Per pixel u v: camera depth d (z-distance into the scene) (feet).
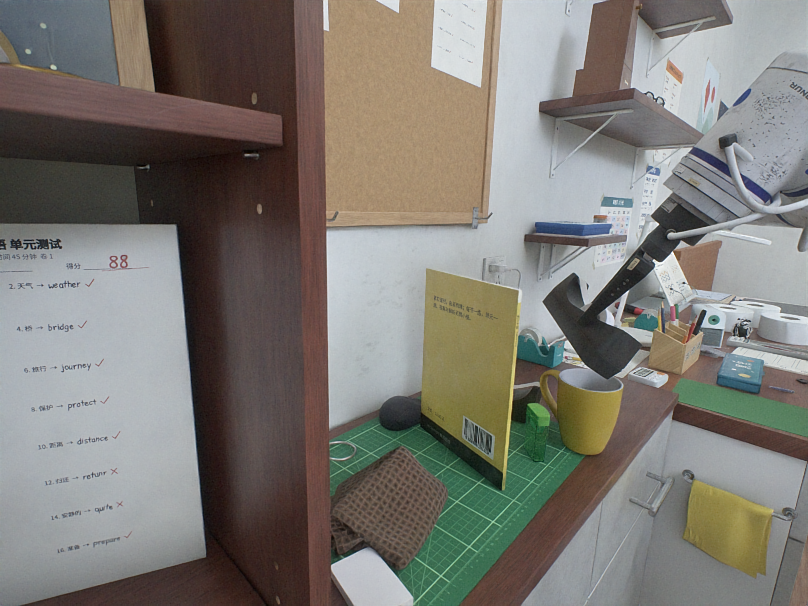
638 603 3.159
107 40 1.045
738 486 2.748
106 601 1.127
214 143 0.760
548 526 1.609
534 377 3.017
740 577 2.811
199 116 0.664
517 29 2.958
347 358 2.339
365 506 1.499
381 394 2.589
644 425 2.385
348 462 1.956
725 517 2.710
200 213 1.089
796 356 3.837
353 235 2.223
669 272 5.669
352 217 2.124
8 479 1.038
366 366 2.456
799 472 2.529
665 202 1.730
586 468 1.975
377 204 2.254
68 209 1.305
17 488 1.049
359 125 2.084
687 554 3.014
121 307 1.052
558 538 1.552
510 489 1.800
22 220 1.234
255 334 0.972
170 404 1.143
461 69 2.548
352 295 2.288
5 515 1.052
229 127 0.699
